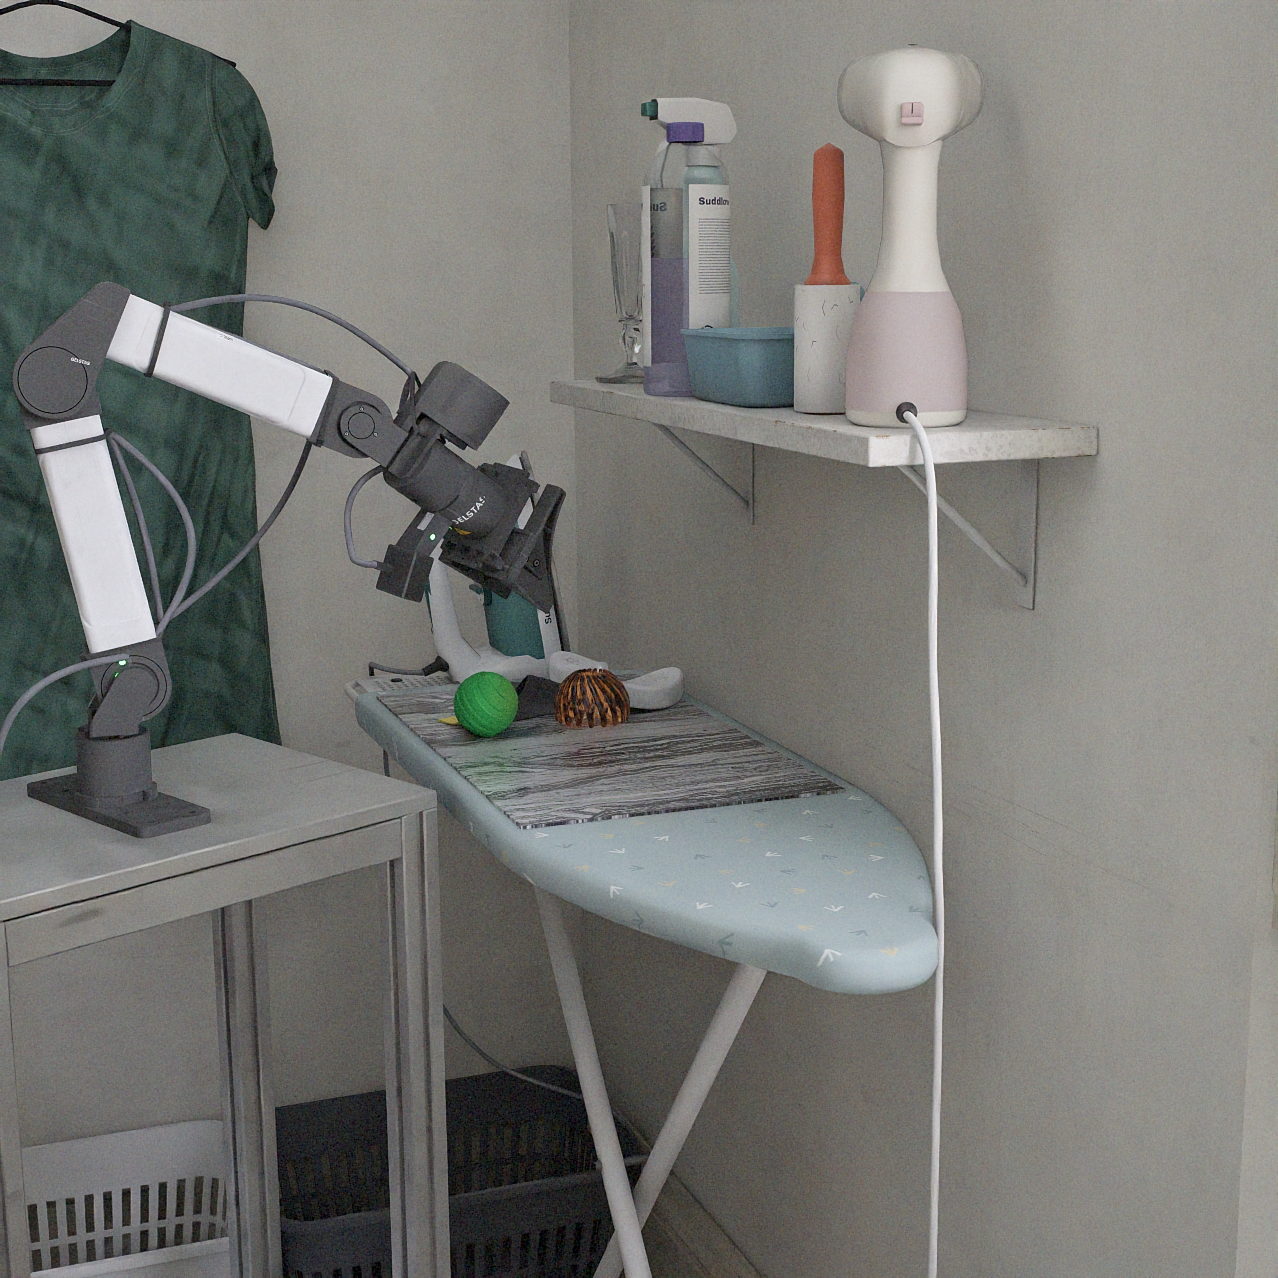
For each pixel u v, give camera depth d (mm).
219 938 1940
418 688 2166
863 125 1414
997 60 1499
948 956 1681
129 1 2237
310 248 2361
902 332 1385
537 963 2641
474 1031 2625
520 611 2253
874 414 1401
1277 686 1248
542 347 2489
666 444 2220
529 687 2066
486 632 2530
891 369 1389
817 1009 1947
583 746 1888
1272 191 1211
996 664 1568
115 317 1552
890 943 1345
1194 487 1308
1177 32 1288
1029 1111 1573
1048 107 1438
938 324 1388
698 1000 2258
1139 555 1373
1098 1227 1489
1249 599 1262
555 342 2494
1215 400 1280
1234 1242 1329
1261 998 1288
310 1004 2533
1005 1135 1612
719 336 1617
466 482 1692
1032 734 1525
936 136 1362
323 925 2520
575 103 2426
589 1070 1943
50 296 2179
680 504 2193
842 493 1807
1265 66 1209
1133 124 1341
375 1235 2239
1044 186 1451
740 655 2064
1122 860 1421
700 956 2242
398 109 2369
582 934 2657
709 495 2111
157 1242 2456
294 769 1792
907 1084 1773
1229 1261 1336
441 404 1667
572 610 2568
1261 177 1220
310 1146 2517
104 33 2233
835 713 1856
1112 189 1370
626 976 2495
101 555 1604
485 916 2601
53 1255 2445
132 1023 2452
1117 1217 1463
